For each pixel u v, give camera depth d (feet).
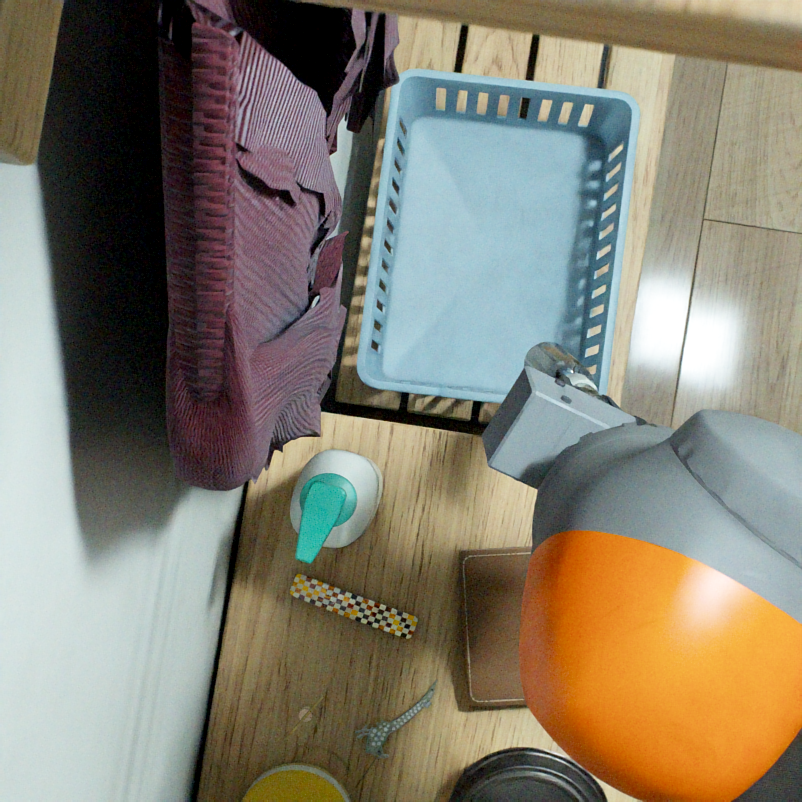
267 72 1.460
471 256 5.140
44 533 1.786
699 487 2.077
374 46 2.564
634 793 2.072
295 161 1.668
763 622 2.025
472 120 5.148
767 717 2.034
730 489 2.052
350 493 3.084
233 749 3.567
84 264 1.770
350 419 3.595
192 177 1.447
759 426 2.143
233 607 3.580
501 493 3.582
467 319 5.131
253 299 1.727
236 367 1.650
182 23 1.360
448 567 3.577
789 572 2.040
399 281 5.140
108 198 1.834
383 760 3.561
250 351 1.835
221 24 1.358
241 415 1.705
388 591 3.577
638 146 5.155
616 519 2.103
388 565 3.579
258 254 1.675
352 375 5.137
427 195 5.151
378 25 2.523
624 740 2.009
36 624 1.819
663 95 5.161
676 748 2.005
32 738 1.892
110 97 1.765
